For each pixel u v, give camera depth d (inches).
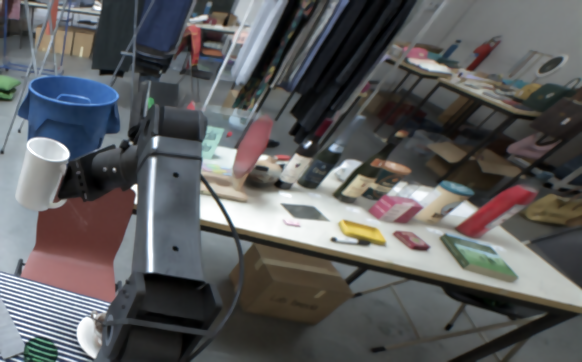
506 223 113.19
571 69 150.95
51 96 96.62
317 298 67.80
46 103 79.99
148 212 13.15
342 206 54.77
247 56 107.90
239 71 111.09
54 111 79.99
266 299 70.65
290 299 69.40
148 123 15.70
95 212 52.92
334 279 68.34
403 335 73.17
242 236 49.60
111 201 51.31
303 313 71.41
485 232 49.81
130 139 18.94
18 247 85.05
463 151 130.72
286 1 89.01
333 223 50.72
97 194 20.92
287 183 56.41
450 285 44.97
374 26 89.03
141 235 13.14
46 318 33.42
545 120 105.66
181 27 131.93
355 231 49.26
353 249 46.16
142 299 11.44
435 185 131.11
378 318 76.35
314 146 51.97
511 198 46.34
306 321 72.92
